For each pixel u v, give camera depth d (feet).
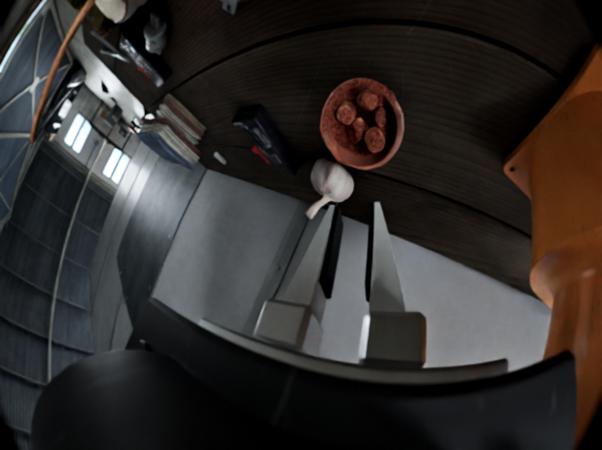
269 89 0.617
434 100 0.340
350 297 1.263
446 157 0.443
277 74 0.538
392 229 1.030
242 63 0.550
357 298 1.240
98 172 14.768
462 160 0.408
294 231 1.623
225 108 0.855
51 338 4.599
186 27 0.453
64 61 4.317
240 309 1.580
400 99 0.400
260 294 1.543
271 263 1.617
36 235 6.064
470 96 0.265
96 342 3.119
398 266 1.195
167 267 2.274
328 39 0.363
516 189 0.313
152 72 0.660
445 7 0.165
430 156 0.483
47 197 7.745
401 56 0.307
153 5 0.359
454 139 0.380
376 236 0.190
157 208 3.007
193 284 1.933
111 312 2.921
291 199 1.768
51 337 4.636
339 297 1.294
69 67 5.410
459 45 0.203
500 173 0.331
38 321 4.065
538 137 0.166
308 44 0.399
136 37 0.492
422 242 0.940
